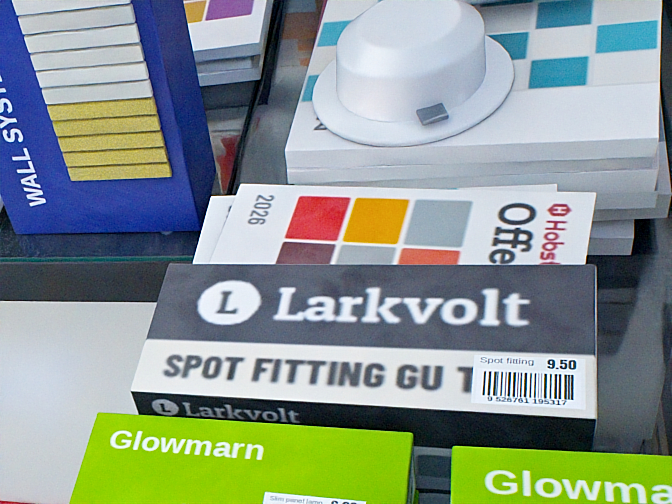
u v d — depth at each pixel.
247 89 0.953
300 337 0.493
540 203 0.647
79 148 0.799
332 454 0.453
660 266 0.707
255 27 0.926
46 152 0.817
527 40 0.726
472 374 0.454
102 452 0.489
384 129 0.700
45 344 1.006
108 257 0.863
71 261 0.873
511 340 0.459
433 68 0.671
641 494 0.367
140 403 0.507
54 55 0.740
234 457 0.466
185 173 0.795
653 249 0.717
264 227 0.701
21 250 0.900
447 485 0.486
